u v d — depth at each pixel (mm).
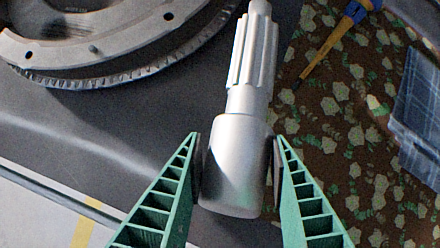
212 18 239
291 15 246
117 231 105
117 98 302
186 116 294
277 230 302
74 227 1325
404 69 227
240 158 146
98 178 324
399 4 198
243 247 313
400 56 224
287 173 121
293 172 121
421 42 207
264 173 151
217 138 153
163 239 99
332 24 237
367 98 249
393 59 229
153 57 255
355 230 284
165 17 220
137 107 300
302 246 90
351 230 285
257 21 149
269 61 152
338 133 267
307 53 253
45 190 365
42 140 326
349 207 281
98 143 316
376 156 262
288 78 264
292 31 251
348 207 281
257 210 151
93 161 321
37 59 241
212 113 289
